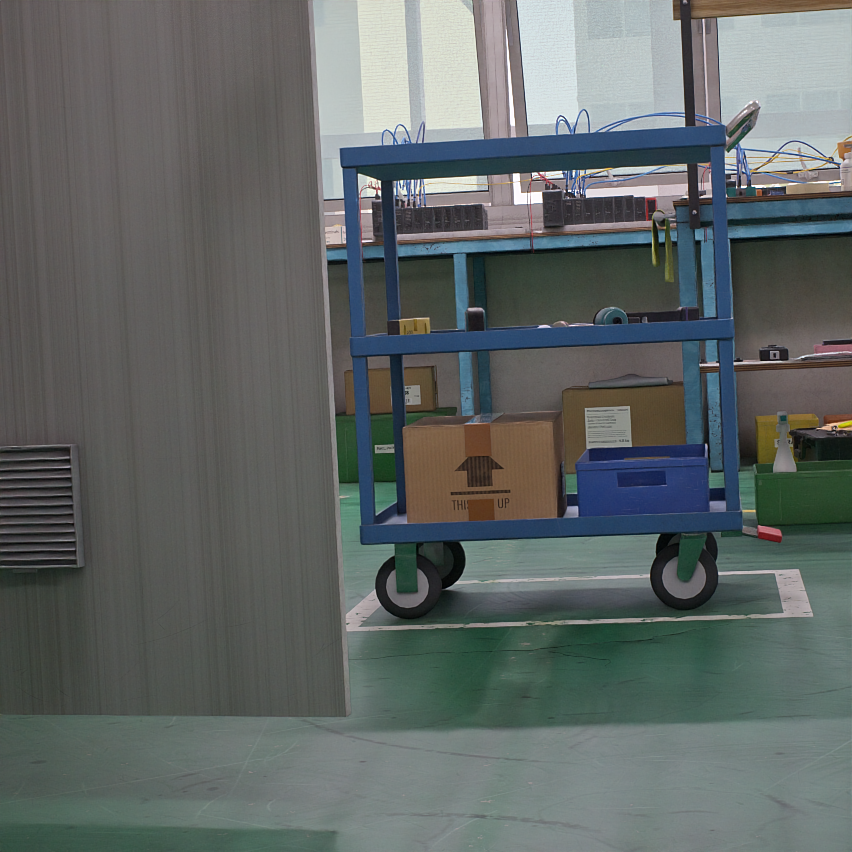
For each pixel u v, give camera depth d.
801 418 7.496
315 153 2.532
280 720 3.135
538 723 3.014
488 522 4.015
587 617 3.996
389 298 4.488
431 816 2.496
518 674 3.421
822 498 5.380
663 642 3.663
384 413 7.533
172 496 2.615
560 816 2.464
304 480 2.563
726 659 3.461
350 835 2.425
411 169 4.153
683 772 2.658
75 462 2.639
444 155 3.985
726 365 3.947
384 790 2.643
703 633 3.738
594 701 3.158
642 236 7.060
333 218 7.858
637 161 4.262
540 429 4.045
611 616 3.993
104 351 2.628
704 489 4.031
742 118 3.942
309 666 2.577
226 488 2.593
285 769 2.795
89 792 2.717
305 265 2.545
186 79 2.574
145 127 2.593
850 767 2.639
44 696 2.683
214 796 2.658
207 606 2.611
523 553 5.070
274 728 3.076
